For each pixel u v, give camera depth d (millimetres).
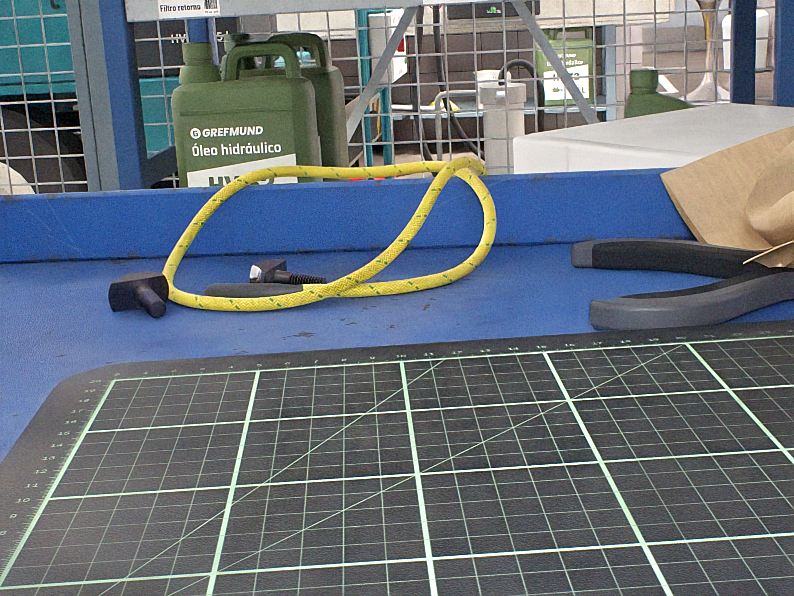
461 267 546
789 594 263
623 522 301
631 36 6658
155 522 316
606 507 309
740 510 303
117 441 373
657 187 594
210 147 1753
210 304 520
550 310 494
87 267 616
